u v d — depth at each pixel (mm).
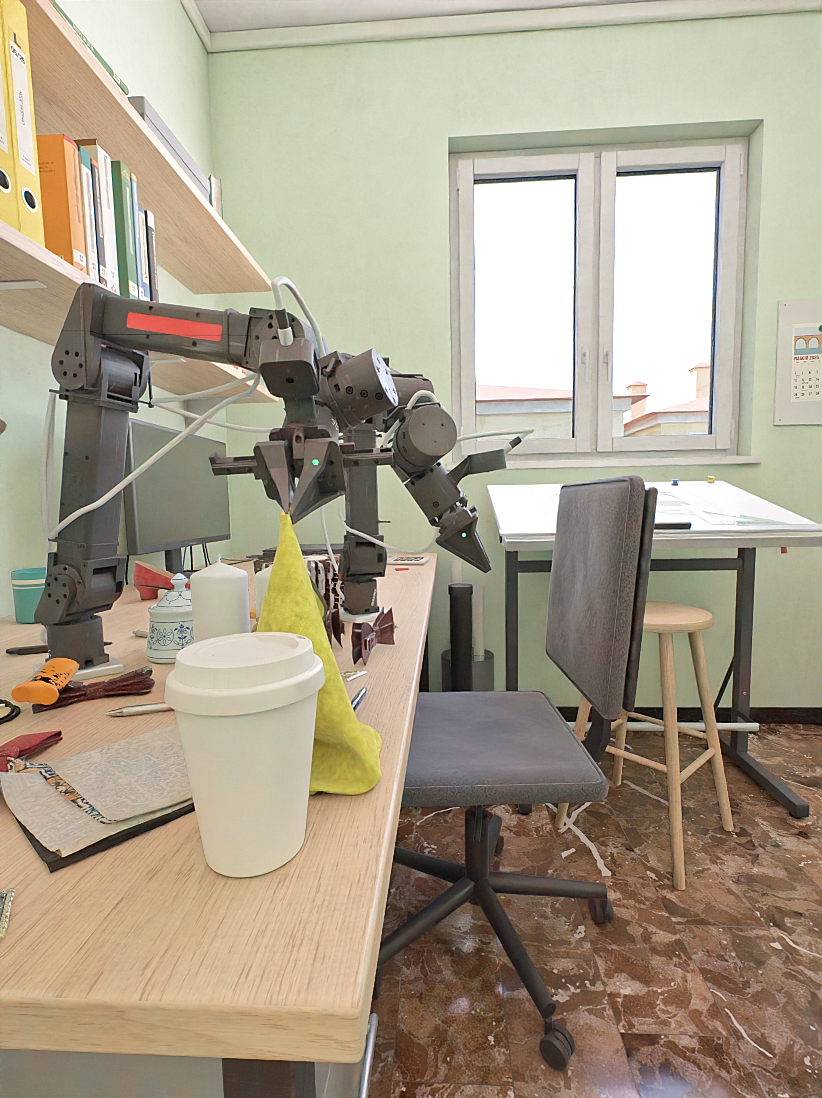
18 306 998
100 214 998
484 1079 872
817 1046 914
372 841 332
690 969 1068
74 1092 419
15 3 782
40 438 1205
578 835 1500
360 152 2098
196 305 1974
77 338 588
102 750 445
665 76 2011
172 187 1298
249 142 2117
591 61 2021
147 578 1198
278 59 2082
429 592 1243
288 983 235
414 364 2163
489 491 2038
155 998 229
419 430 607
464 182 2155
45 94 1000
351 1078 740
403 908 1243
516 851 1437
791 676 2197
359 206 2117
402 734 484
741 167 2086
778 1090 848
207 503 1600
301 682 294
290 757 298
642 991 1022
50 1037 232
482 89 2051
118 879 302
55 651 653
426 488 672
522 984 1042
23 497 1154
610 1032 945
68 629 651
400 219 2113
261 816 294
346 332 2166
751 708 2207
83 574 635
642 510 885
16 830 350
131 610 1093
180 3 1884
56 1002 230
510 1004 1001
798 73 1985
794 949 1110
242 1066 279
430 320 2143
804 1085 854
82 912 278
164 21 1773
